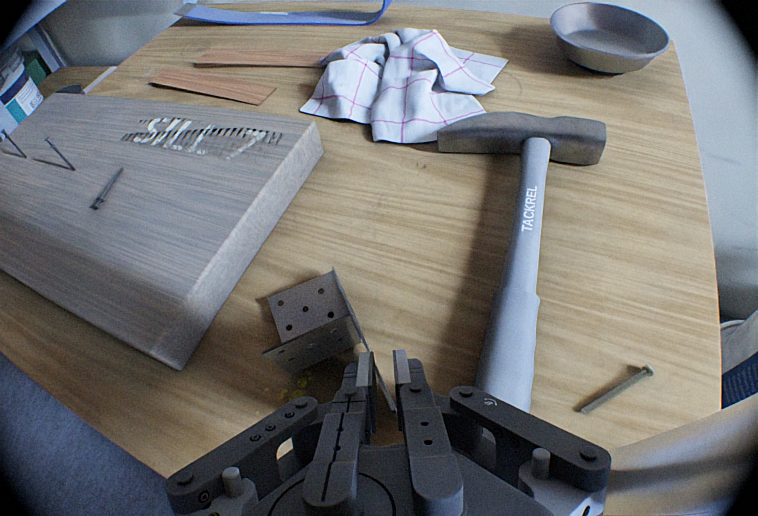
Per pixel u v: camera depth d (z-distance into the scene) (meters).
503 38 0.455
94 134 0.378
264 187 0.296
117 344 0.275
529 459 0.108
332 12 0.542
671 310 0.240
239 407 0.239
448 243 0.292
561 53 0.425
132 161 0.339
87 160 0.352
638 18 0.393
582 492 0.093
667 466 0.108
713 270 0.251
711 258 0.257
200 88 0.462
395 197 0.324
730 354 0.530
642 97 0.366
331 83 0.390
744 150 0.611
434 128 0.364
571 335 0.240
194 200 0.297
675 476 0.102
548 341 0.240
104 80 0.537
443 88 0.402
